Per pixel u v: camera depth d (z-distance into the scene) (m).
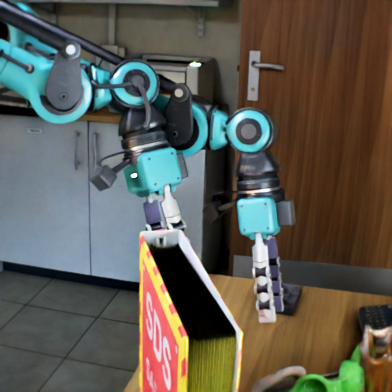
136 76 0.862
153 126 0.886
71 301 2.847
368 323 1.186
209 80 2.827
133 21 2.990
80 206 2.843
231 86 2.973
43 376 2.294
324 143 2.672
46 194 2.867
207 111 0.961
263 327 1.225
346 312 1.287
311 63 2.583
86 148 2.753
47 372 2.320
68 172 2.808
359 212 2.735
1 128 2.825
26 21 0.771
